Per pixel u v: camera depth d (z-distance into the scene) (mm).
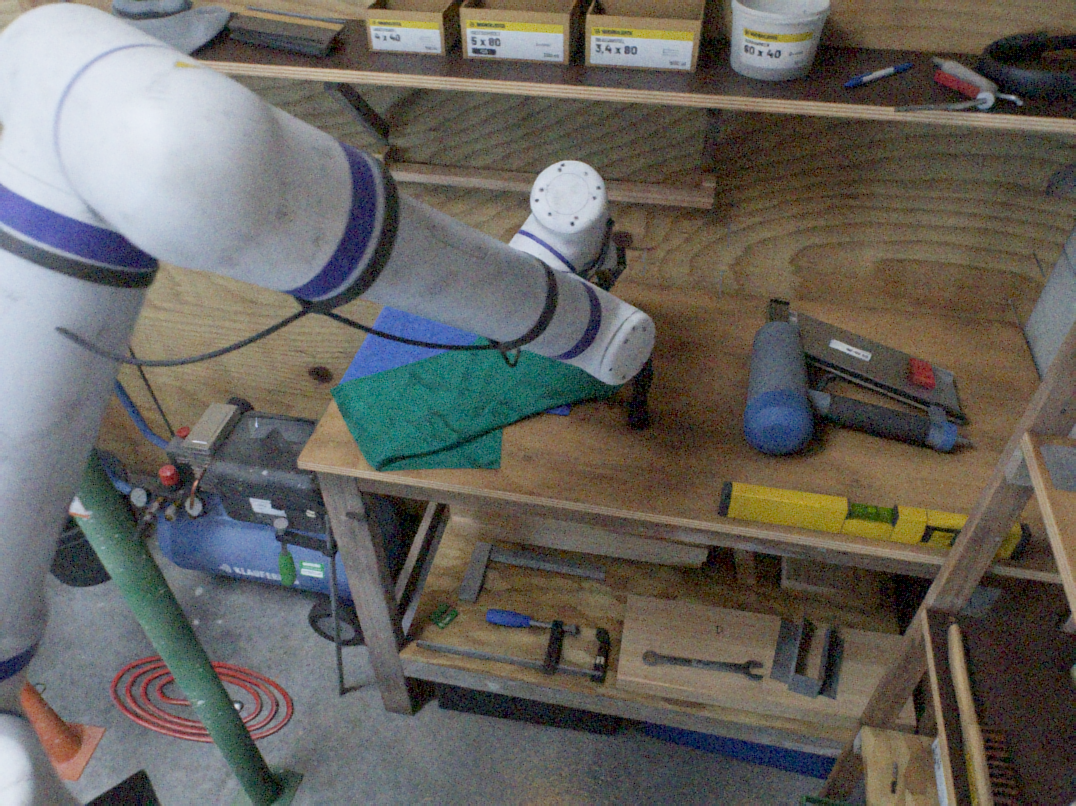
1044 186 1323
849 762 1451
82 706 1892
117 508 1091
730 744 1738
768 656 1610
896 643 1626
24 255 612
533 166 1486
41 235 611
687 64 1169
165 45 597
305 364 1957
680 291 1577
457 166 1518
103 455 2149
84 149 536
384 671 1743
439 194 1566
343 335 1867
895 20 1207
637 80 1158
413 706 1848
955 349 1436
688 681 1574
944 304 1501
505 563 1839
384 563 1512
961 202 1368
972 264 1438
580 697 1643
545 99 1397
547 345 908
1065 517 803
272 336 1917
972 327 1481
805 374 1279
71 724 1854
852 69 1176
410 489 1303
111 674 1951
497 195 1541
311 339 1897
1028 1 1156
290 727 1848
